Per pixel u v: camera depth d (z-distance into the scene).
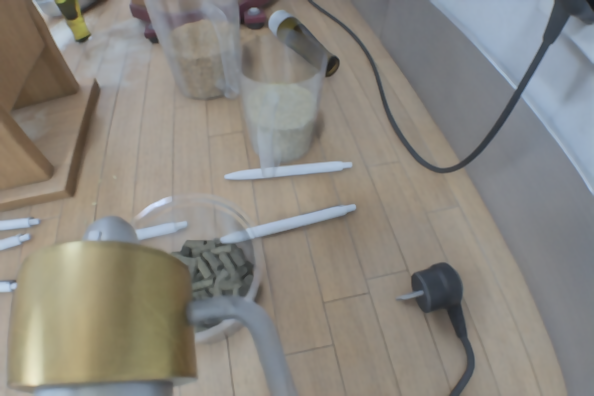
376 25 0.497
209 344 0.254
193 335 0.098
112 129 0.386
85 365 0.065
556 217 0.234
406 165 0.356
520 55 0.251
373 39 0.502
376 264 0.293
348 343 0.255
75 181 0.342
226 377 0.240
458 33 0.312
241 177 0.336
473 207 0.327
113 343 0.070
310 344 0.255
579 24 0.150
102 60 0.474
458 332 0.245
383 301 0.274
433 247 0.302
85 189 0.336
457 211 0.324
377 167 0.354
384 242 0.305
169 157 0.360
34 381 0.060
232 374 0.242
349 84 0.434
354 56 0.472
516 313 0.265
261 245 0.302
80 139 0.363
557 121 0.229
